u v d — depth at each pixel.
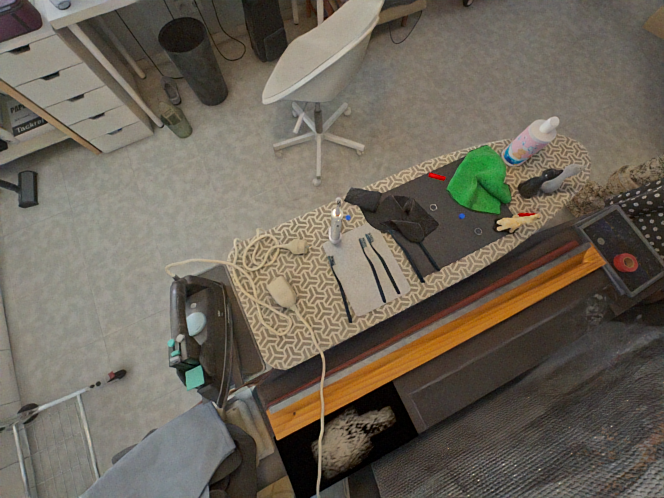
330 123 1.687
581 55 1.978
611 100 1.876
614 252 0.827
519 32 2.028
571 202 1.618
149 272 1.537
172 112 1.601
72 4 1.082
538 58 1.964
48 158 1.718
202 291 0.638
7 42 1.068
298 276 0.681
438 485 0.670
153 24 1.691
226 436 0.643
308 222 0.718
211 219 1.621
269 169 1.709
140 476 0.574
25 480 1.126
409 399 0.734
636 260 0.797
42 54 1.139
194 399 1.374
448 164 0.762
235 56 1.939
